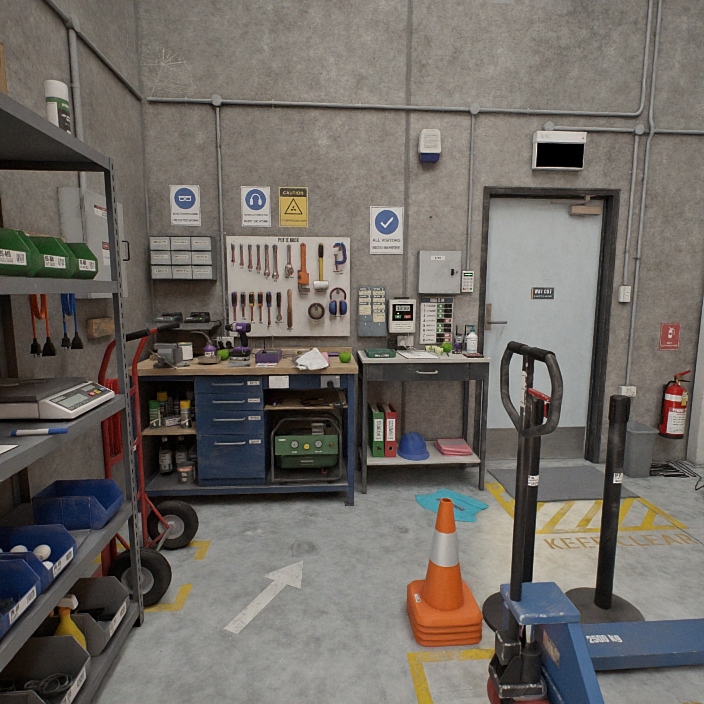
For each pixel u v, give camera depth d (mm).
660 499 3061
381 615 1964
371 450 3275
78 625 1592
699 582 2193
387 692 1589
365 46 3143
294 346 3390
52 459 2047
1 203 1731
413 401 3514
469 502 2991
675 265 3516
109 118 2627
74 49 2201
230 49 3084
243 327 3016
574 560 2368
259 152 3187
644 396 3646
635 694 1584
